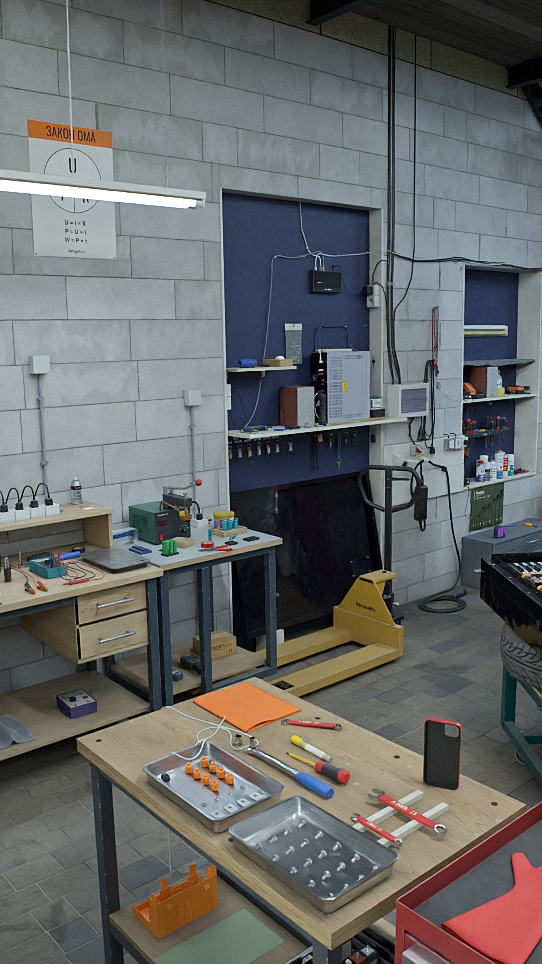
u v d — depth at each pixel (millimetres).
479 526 6037
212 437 4380
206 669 3783
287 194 4511
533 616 3006
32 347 3668
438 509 5718
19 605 3048
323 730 2128
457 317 5603
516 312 6388
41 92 3547
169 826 1821
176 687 3793
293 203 4673
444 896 1384
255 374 4643
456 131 5371
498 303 6221
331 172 4700
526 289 6313
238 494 4626
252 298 4565
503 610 3326
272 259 4607
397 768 1929
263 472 4769
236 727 2153
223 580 4545
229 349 4504
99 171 3767
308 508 4993
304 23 4440
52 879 2754
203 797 1817
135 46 3807
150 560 3483
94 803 2114
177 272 4114
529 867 1440
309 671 4281
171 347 4144
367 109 4825
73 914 2576
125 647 3434
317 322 4902
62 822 3091
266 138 4371
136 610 3472
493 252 5783
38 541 3800
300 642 4694
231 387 4456
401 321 5237
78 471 3892
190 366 4233
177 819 1746
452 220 5450
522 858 1464
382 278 5070
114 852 2138
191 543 3824
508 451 6539
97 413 3920
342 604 4880
